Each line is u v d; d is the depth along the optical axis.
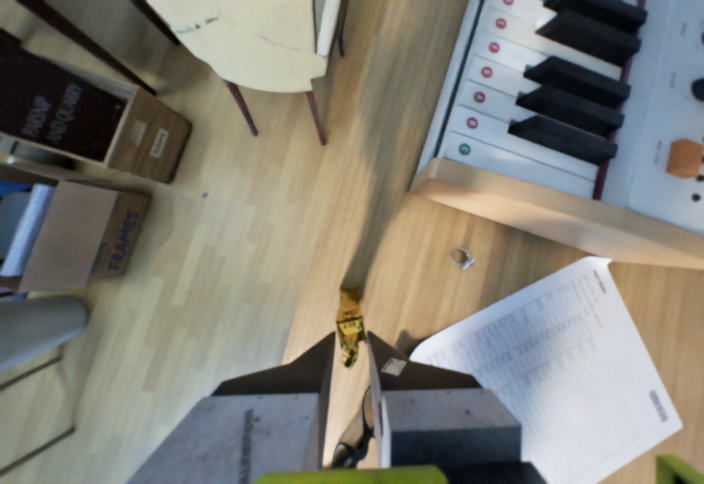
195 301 0.847
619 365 0.185
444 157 0.136
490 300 0.180
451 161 0.129
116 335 0.817
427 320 0.175
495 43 0.142
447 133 0.142
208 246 0.864
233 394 0.057
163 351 0.826
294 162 0.912
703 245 0.123
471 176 0.127
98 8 0.886
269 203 0.893
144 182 0.859
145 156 0.734
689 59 0.134
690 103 0.132
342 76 0.953
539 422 0.176
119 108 0.830
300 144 0.919
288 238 0.891
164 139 0.782
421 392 0.056
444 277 0.178
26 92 0.623
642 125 0.128
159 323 0.831
